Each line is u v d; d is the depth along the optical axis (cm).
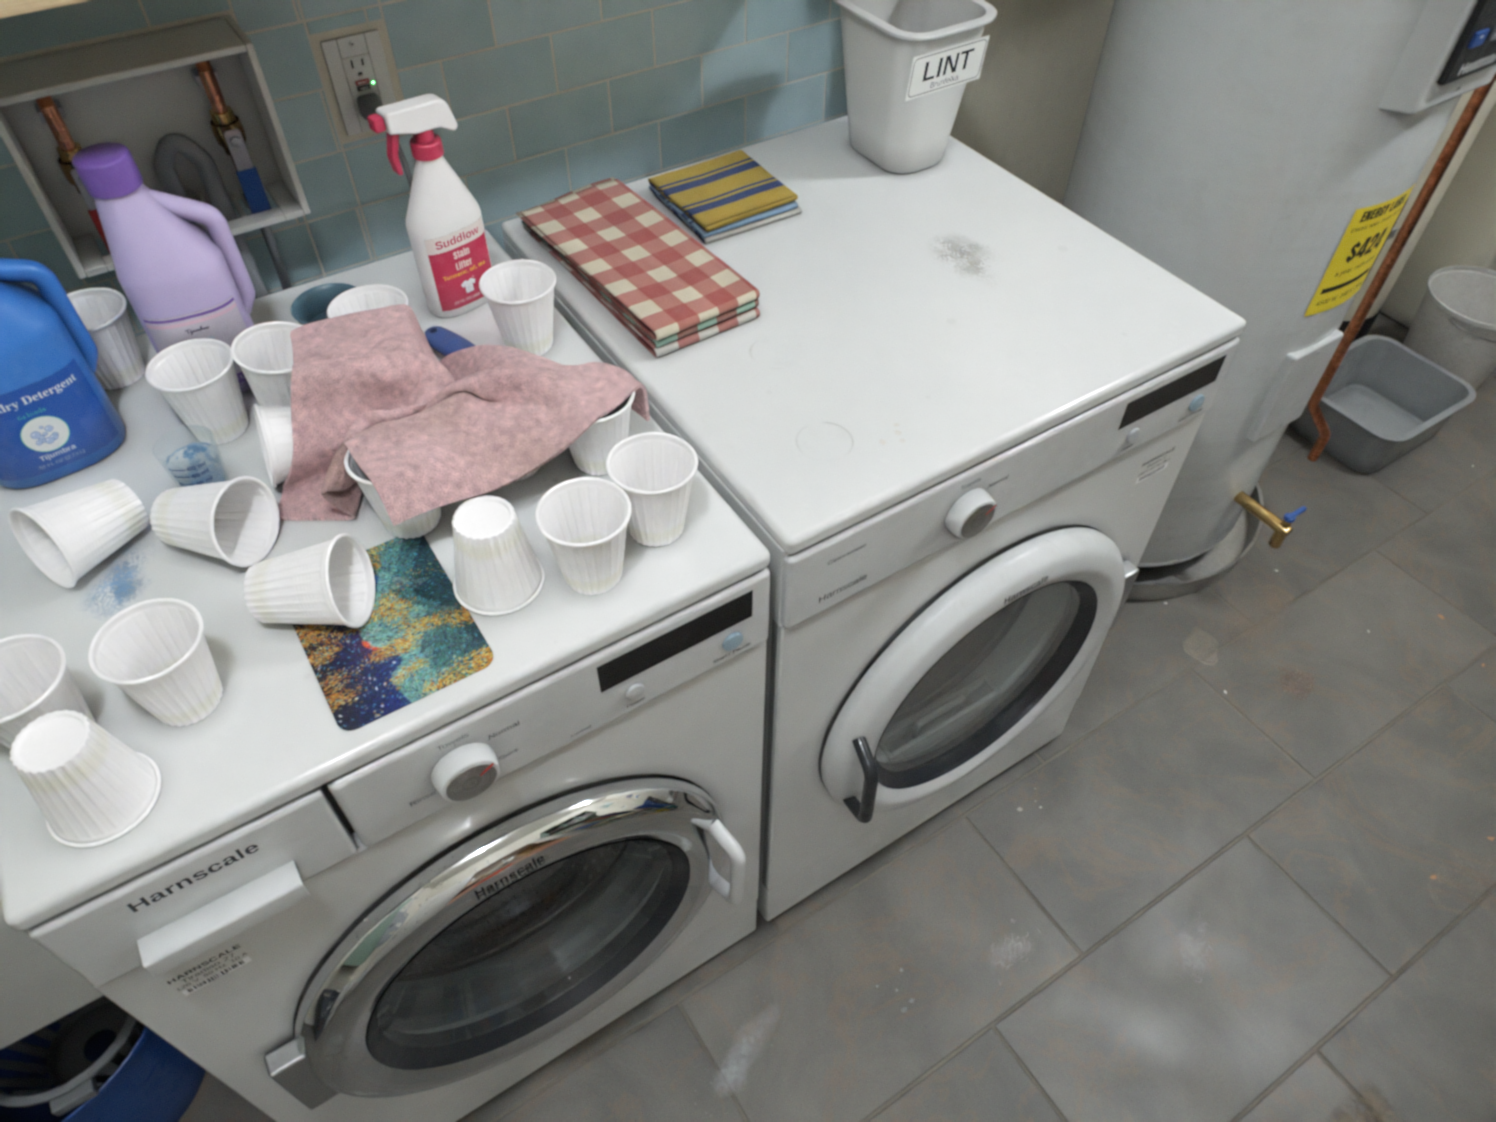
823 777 142.8
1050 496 128.1
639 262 127.3
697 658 105.4
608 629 94.6
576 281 131.0
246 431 112.0
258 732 87.0
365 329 108.8
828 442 111.3
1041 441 116.3
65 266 121.5
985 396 116.5
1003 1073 160.8
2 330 95.6
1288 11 140.1
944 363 120.4
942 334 124.1
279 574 90.2
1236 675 210.8
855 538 107.4
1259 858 184.5
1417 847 186.1
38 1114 155.9
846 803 144.4
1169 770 196.2
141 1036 138.4
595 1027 160.9
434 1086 128.6
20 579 98.0
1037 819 189.3
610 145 151.0
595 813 108.7
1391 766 197.0
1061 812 190.3
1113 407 120.7
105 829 79.8
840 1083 159.7
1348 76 143.6
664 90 150.1
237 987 98.9
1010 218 141.5
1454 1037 164.6
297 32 119.2
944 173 149.5
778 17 152.7
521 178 146.6
